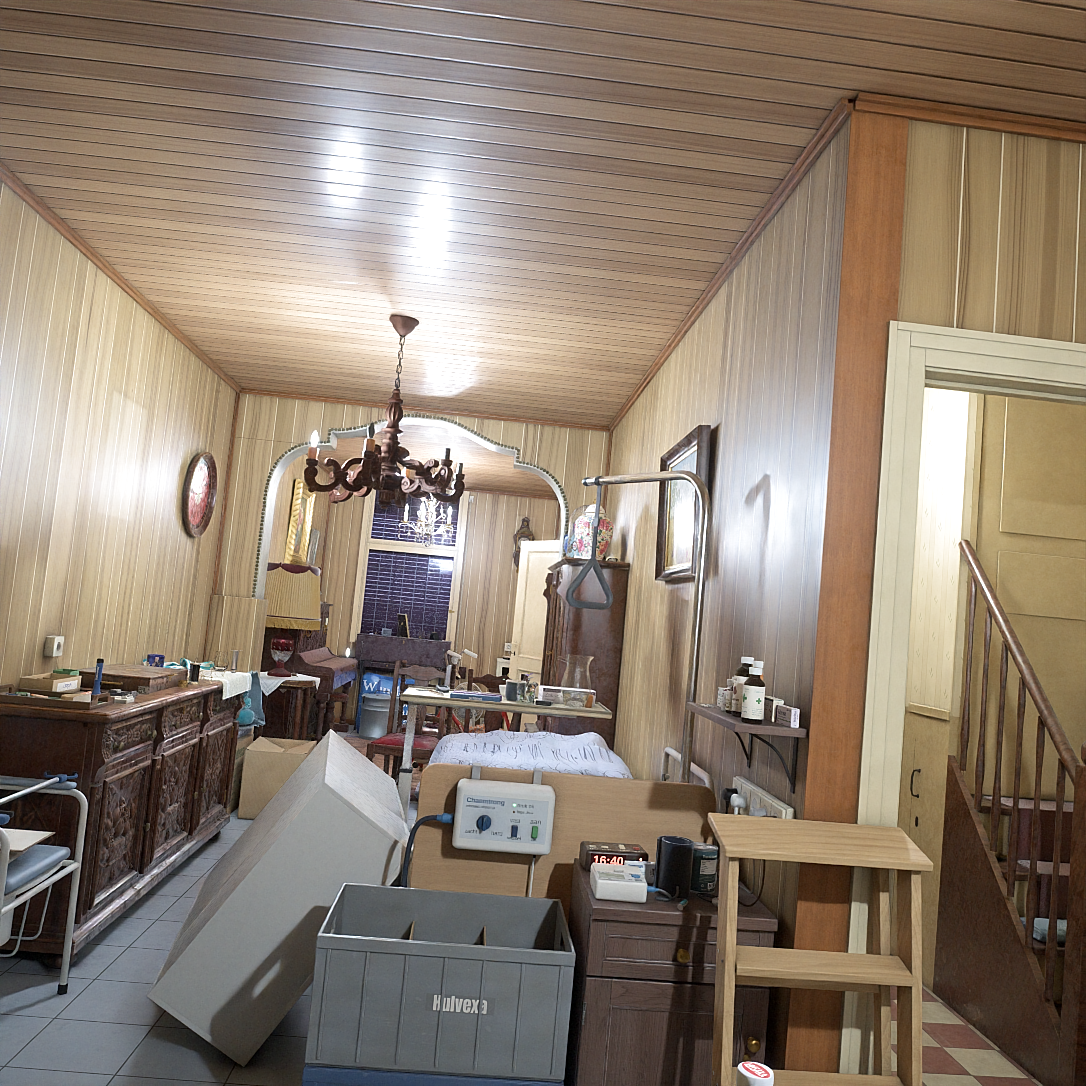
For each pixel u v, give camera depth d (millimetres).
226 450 6041
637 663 4459
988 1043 3235
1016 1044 3105
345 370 5409
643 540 4633
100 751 3164
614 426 6105
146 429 4618
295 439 6166
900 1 1875
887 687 2114
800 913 2075
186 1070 2563
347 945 2093
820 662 2120
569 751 4190
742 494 2893
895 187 2217
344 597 10039
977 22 1913
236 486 6118
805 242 2505
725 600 2971
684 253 3263
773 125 2386
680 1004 2118
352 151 2739
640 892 2161
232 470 6124
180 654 5503
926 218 2223
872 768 2098
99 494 4135
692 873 2300
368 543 10115
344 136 2653
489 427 6258
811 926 2075
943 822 3738
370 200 3067
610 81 2259
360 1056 2082
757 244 3001
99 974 3127
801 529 2317
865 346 2183
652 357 4569
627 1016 2116
